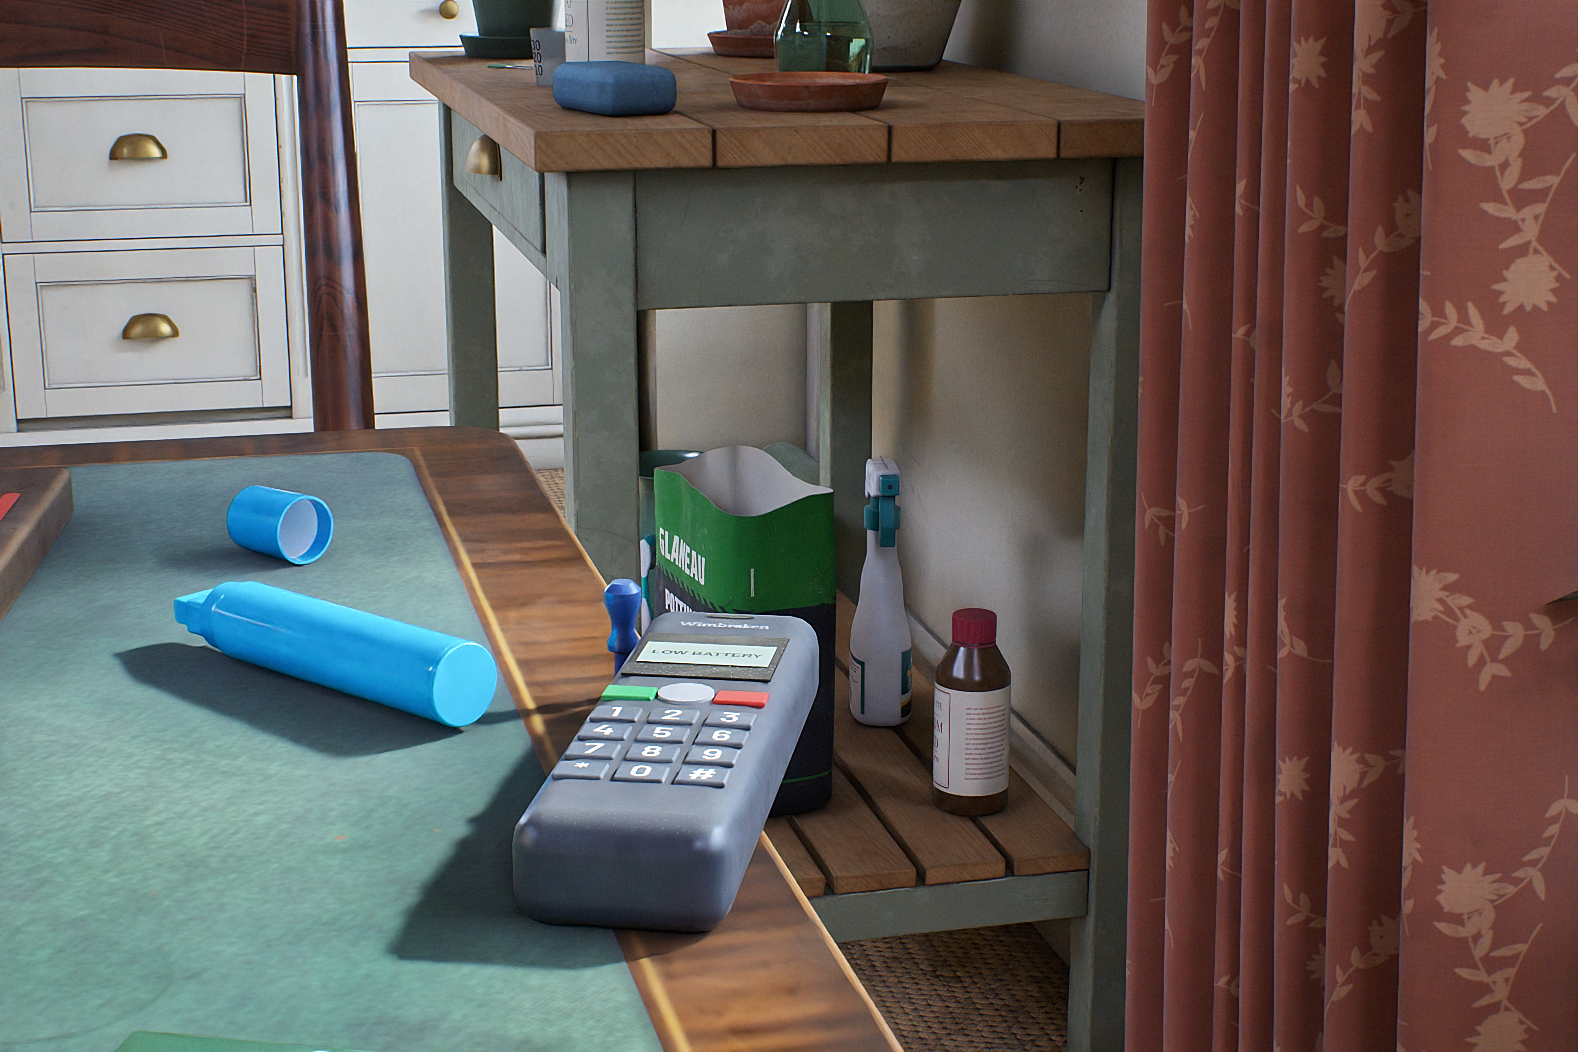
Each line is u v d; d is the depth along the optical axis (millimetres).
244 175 3807
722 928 502
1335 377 1362
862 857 1865
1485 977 1313
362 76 3807
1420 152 1267
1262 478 1416
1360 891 1376
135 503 852
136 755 601
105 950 490
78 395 3823
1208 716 1551
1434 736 1280
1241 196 1405
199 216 3799
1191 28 1495
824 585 1904
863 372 2572
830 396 2572
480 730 620
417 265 3910
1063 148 1693
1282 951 1451
